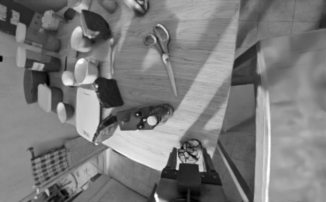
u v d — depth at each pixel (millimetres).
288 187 160
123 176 1523
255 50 188
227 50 185
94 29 245
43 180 611
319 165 141
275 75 164
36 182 572
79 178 2139
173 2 218
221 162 977
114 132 306
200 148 215
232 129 669
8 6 339
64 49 420
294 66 151
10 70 446
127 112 242
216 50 193
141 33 255
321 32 131
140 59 259
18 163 522
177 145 235
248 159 876
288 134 160
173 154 195
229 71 186
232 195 937
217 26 187
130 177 1466
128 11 268
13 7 352
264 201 181
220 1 180
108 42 301
